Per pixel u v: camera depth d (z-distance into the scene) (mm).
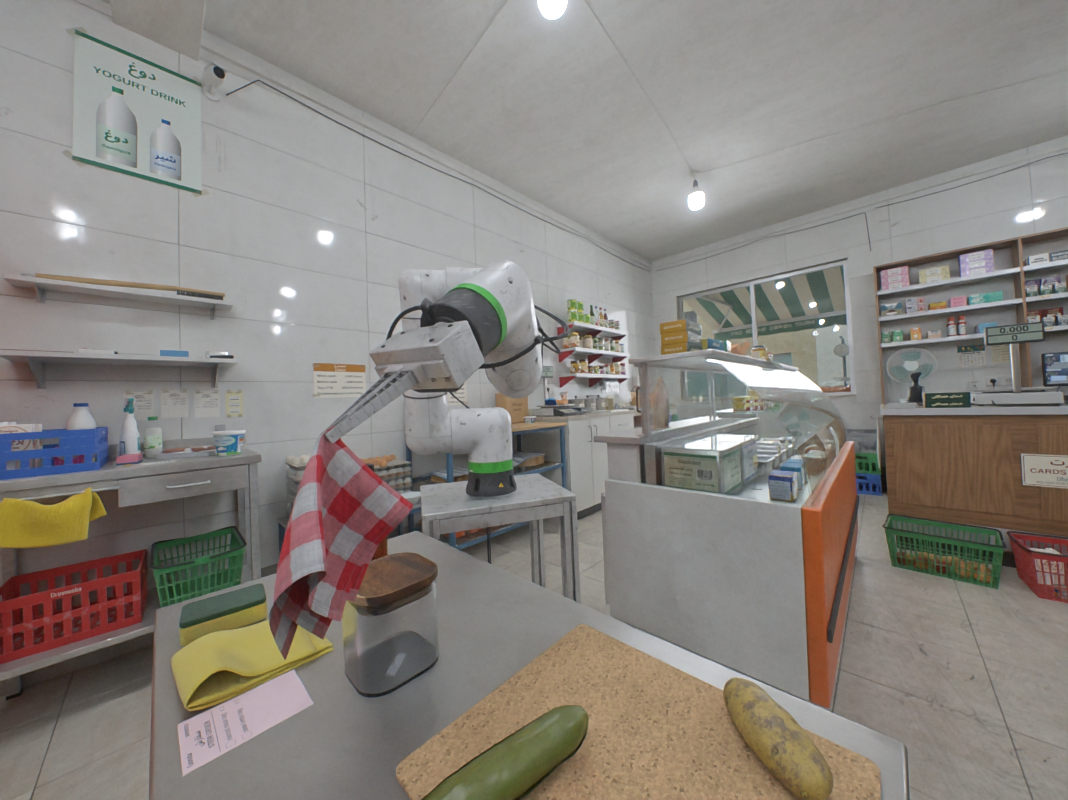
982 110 2598
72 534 1168
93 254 1547
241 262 1923
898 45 2081
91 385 1529
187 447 1596
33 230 1432
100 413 1544
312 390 2143
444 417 1039
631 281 4983
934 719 1097
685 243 4809
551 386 3688
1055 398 1947
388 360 439
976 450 2036
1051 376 2817
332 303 2242
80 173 1527
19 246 1405
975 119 2688
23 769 1039
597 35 1980
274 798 279
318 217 2204
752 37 2017
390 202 2541
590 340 3826
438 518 898
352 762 307
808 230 4107
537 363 631
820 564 1056
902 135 2851
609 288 4566
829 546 1167
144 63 1676
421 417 997
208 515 1785
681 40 2024
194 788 288
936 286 3359
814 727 321
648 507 1433
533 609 529
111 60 1599
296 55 2012
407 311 489
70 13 1516
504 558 2418
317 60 2049
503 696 368
